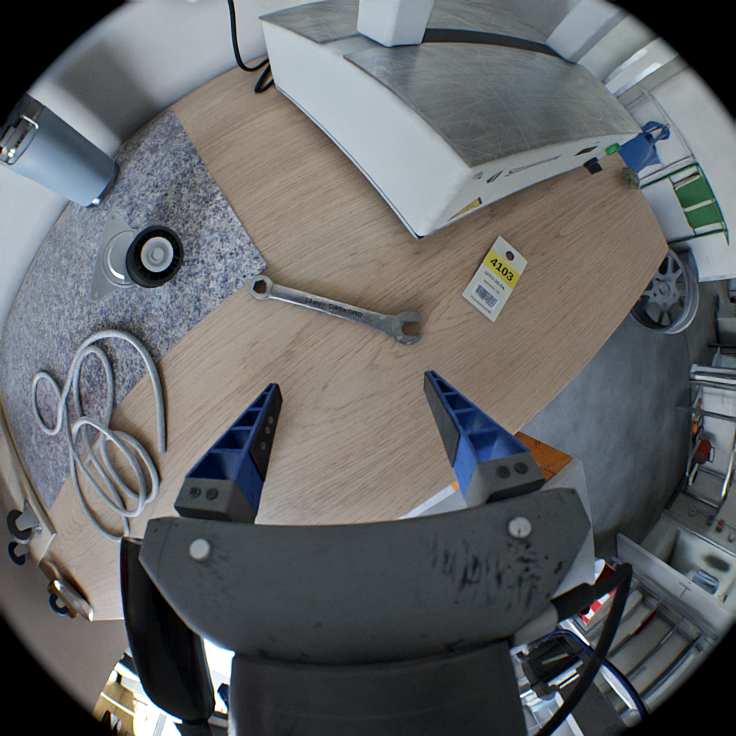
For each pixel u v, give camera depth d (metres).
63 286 0.204
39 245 0.183
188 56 0.127
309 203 0.238
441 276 0.256
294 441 0.255
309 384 0.252
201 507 0.065
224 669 0.243
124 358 0.228
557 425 1.284
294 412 0.253
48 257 0.191
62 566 0.222
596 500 1.392
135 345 0.221
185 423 0.243
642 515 1.540
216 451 0.088
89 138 0.129
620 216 0.275
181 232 0.224
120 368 0.228
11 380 0.189
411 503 0.272
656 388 1.395
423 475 0.270
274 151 0.227
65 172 0.103
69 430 0.212
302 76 0.148
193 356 0.239
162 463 0.242
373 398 0.259
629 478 1.431
